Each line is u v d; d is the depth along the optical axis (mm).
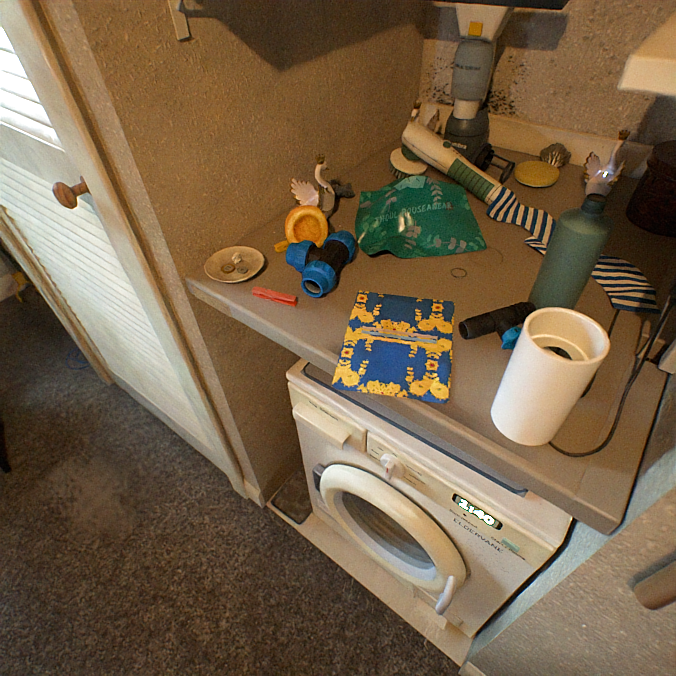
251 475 1231
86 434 1546
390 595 1166
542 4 688
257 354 966
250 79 650
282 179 794
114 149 575
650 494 385
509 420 460
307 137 801
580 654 619
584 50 812
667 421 446
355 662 1070
